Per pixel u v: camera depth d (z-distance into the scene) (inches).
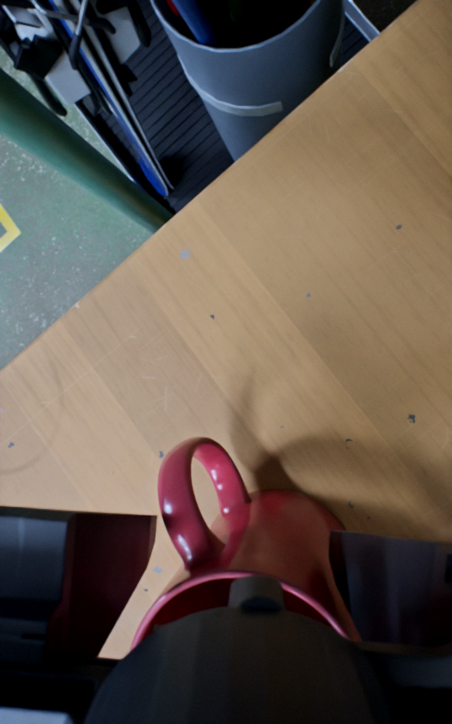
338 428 9.59
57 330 10.75
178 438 10.23
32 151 10.01
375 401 9.44
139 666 2.89
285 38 15.53
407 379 9.32
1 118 8.70
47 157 10.29
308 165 9.65
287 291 9.75
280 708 2.31
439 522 9.24
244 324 9.93
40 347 10.83
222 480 9.35
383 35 9.35
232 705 2.32
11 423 10.99
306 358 9.69
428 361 9.25
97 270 42.86
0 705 3.35
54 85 21.90
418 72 9.23
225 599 9.92
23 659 3.79
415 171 9.26
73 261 43.30
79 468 10.68
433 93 9.18
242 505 8.96
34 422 10.88
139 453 10.40
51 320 43.77
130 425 10.43
